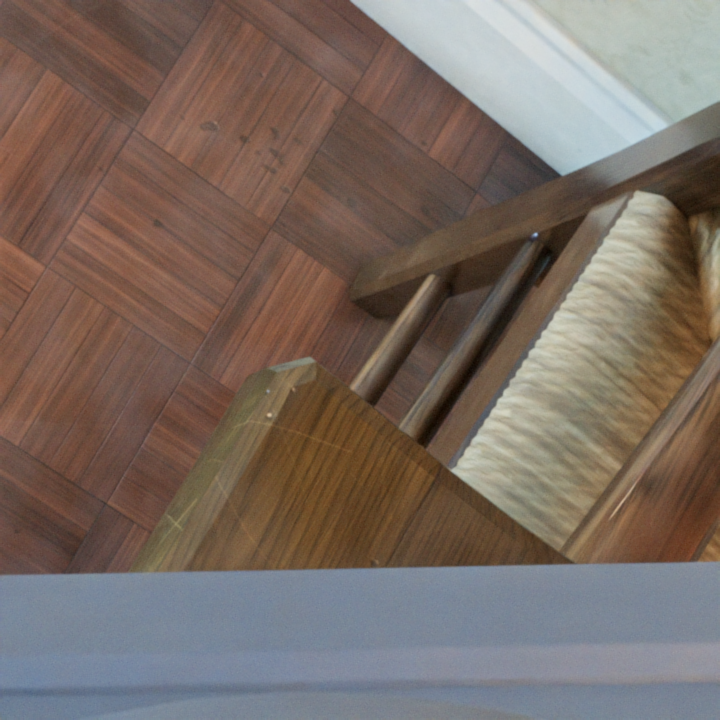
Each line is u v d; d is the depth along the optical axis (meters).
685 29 1.348
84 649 0.158
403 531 0.679
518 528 0.697
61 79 1.418
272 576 0.176
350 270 1.497
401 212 1.515
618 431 1.061
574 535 0.803
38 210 1.408
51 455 1.406
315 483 0.667
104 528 1.419
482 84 1.511
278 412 0.663
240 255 1.465
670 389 1.078
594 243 1.086
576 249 1.106
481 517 0.690
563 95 1.466
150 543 0.666
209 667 0.156
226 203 1.462
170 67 1.449
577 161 1.537
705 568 0.176
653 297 1.074
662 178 1.066
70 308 1.415
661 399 1.074
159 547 0.654
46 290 1.409
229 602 0.169
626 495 0.799
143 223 1.437
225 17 1.467
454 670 0.156
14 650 0.158
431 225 1.524
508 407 1.049
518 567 0.177
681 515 0.803
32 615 0.166
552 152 1.545
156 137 1.443
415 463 0.681
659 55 1.390
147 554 0.660
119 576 0.177
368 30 1.510
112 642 0.159
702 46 1.355
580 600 0.168
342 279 1.495
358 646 0.158
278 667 0.156
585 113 1.472
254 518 0.658
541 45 1.438
